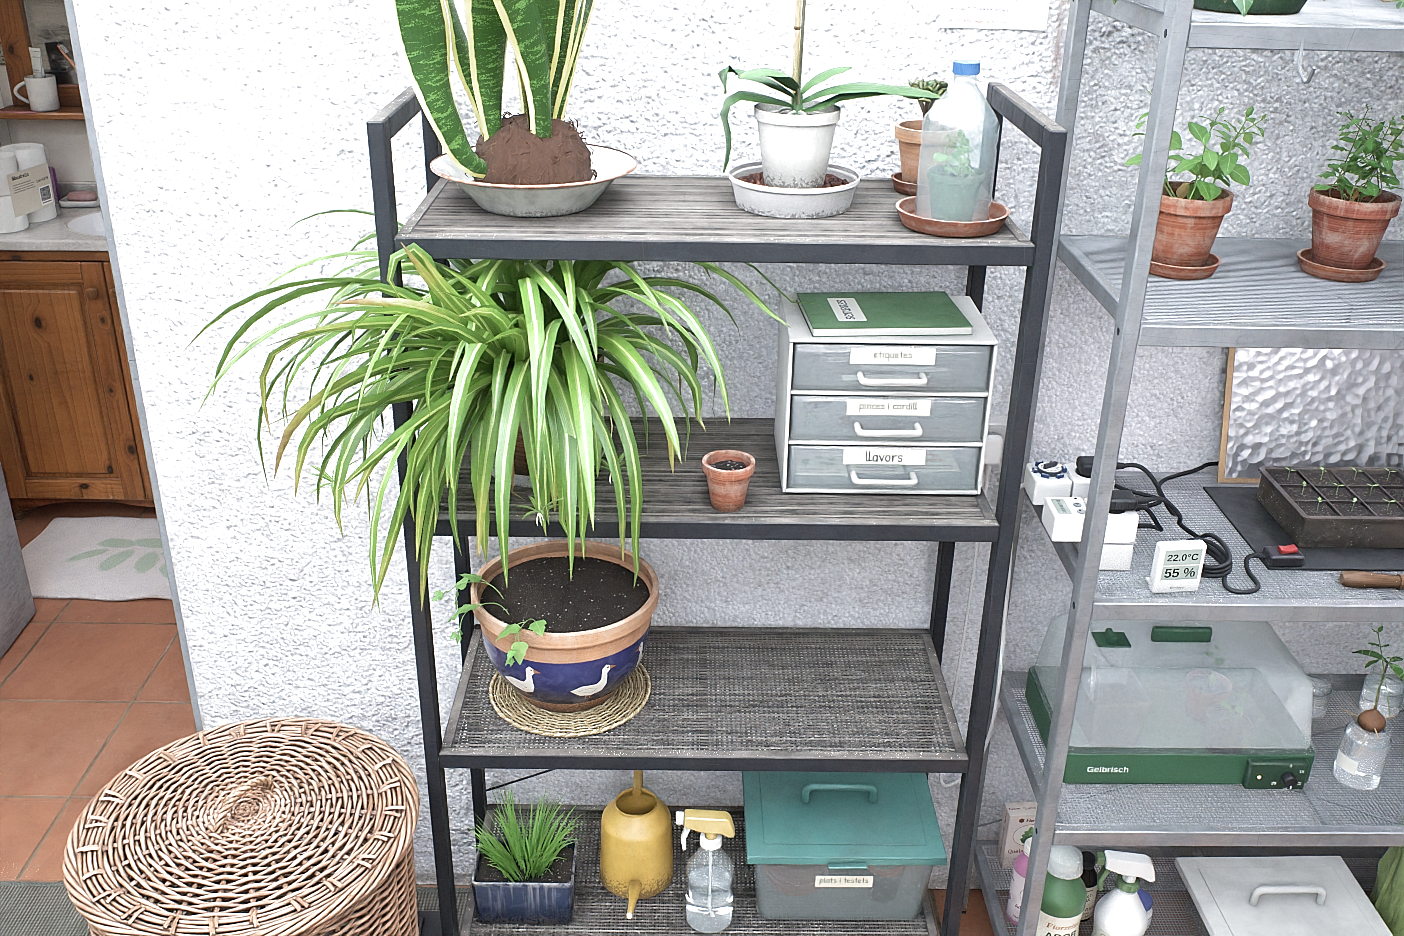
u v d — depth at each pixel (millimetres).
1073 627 1691
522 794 2346
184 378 1999
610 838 2078
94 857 1663
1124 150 1852
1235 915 2045
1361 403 1976
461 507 1714
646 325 1963
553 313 1630
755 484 1788
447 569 2145
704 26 1778
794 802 2093
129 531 3656
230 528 2111
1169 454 2058
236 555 2133
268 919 1573
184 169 1861
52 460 3621
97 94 1815
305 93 1815
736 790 2343
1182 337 1516
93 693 2968
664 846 2094
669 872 2129
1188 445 2050
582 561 2023
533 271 1570
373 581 1495
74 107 3611
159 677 3030
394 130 1518
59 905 2365
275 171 1862
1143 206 1450
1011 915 2160
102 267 3384
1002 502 1673
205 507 2095
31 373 3509
